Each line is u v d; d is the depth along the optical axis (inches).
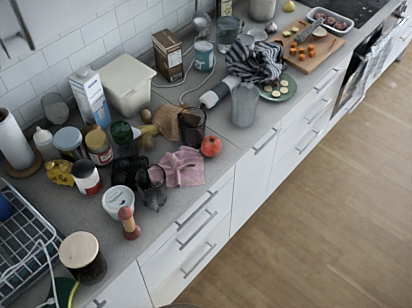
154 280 58.97
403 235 86.73
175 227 54.28
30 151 51.74
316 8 74.04
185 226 56.96
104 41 57.10
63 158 50.68
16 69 48.70
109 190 48.06
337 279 80.74
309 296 78.64
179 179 51.63
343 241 85.78
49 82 53.52
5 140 47.69
